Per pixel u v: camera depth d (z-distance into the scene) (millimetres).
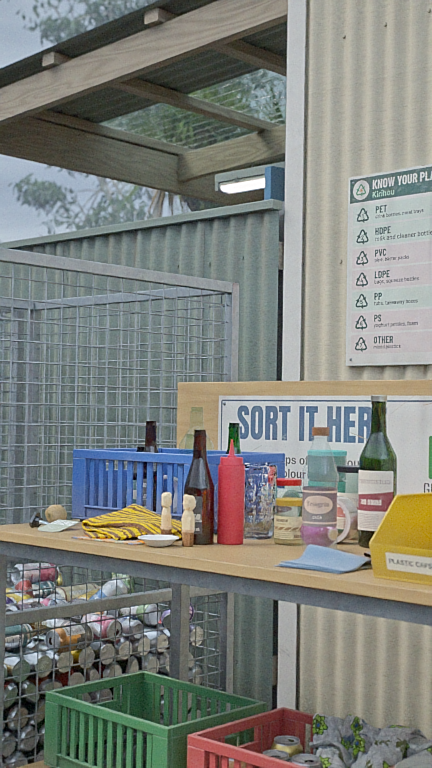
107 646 2863
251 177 5370
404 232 3202
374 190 3280
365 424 2462
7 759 2651
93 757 2362
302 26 3501
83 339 4156
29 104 4524
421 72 3205
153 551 2033
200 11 3861
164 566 2038
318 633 3398
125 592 3222
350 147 3361
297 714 2333
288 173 3520
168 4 3994
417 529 1837
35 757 2647
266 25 3677
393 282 3222
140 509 2379
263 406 2671
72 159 5232
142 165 5565
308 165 3472
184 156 5716
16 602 3254
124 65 4128
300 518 2163
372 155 3305
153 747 2218
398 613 1684
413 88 3212
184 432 2855
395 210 3226
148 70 4082
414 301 3170
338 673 3338
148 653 2993
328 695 3358
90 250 4162
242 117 5204
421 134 3199
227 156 5505
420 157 3197
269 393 2660
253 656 3543
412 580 1703
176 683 2588
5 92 4642
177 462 2351
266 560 1934
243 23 3718
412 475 2374
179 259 3835
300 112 3495
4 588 2415
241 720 2260
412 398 2380
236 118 5173
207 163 5599
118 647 2896
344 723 2234
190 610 3130
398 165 3249
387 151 3275
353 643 3308
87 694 2814
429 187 3149
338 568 1805
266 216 3545
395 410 2409
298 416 2595
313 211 3456
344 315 3359
